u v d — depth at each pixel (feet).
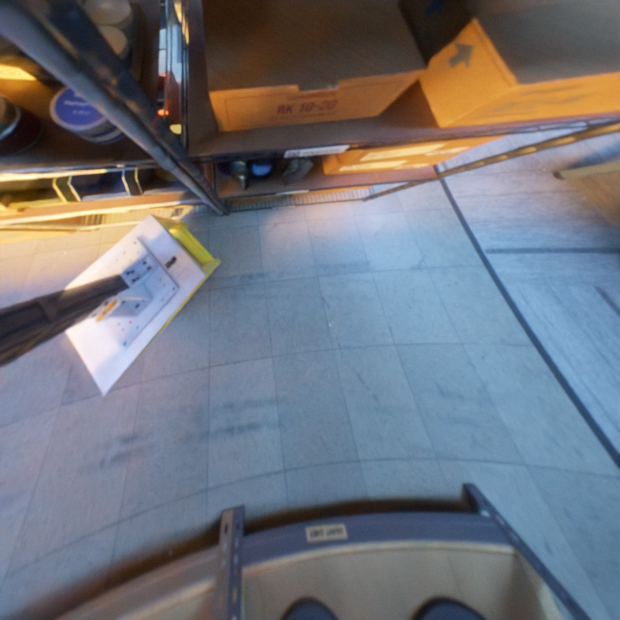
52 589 2.811
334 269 3.784
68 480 2.996
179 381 3.240
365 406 3.213
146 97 0.771
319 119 1.324
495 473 3.122
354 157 1.970
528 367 3.469
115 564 2.831
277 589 2.523
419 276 3.792
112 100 0.763
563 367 3.500
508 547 2.696
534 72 1.056
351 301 3.622
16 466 3.048
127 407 3.163
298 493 2.962
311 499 2.954
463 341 3.516
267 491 2.958
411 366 3.379
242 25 1.117
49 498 2.966
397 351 3.427
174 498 2.937
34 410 3.182
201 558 2.647
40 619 2.774
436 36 1.362
